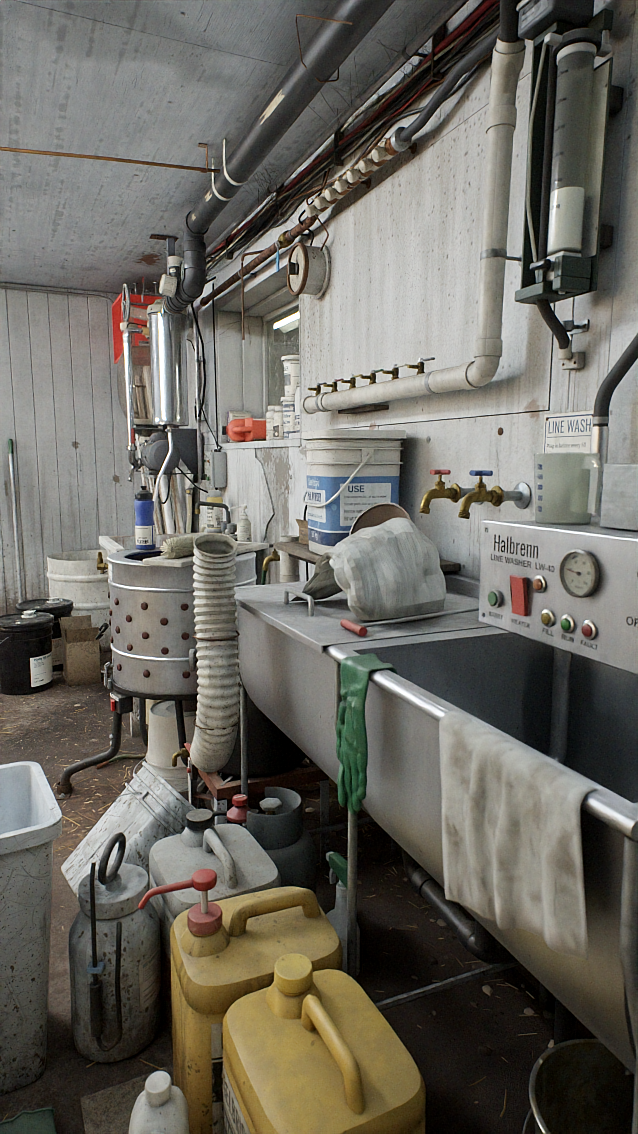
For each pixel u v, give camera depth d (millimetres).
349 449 1939
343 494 1954
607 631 952
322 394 2355
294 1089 1007
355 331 2331
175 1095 1134
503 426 1681
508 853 822
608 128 1362
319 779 2089
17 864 1322
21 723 3300
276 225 2876
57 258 3928
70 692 3730
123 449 4880
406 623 1465
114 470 4877
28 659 3670
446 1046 1501
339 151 2329
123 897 1435
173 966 1328
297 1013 1130
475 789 870
